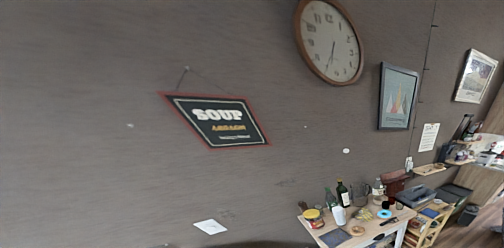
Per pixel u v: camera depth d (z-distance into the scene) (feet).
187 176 2.028
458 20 2.820
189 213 2.295
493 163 6.685
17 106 1.208
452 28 2.850
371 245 4.201
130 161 1.687
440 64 3.184
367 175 4.010
